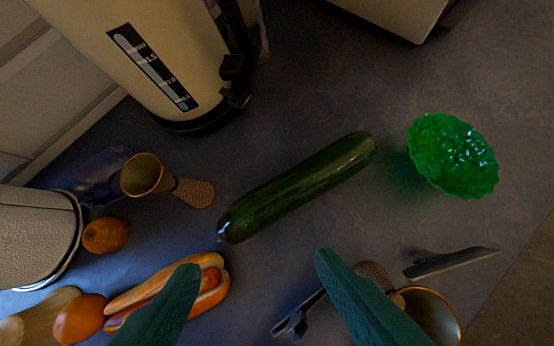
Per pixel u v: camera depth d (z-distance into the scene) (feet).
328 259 0.339
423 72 0.962
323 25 1.138
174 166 1.013
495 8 1.007
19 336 0.703
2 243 0.721
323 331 0.723
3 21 0.737
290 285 0.782
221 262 0.775
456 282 0.708
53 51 0.879
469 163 0.815
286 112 1.009
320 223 0.832
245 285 0.805
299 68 1.075
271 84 1.072
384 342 0.180
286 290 0.779
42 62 0.876
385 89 0.965
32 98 0.926
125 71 0.662
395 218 0.796
